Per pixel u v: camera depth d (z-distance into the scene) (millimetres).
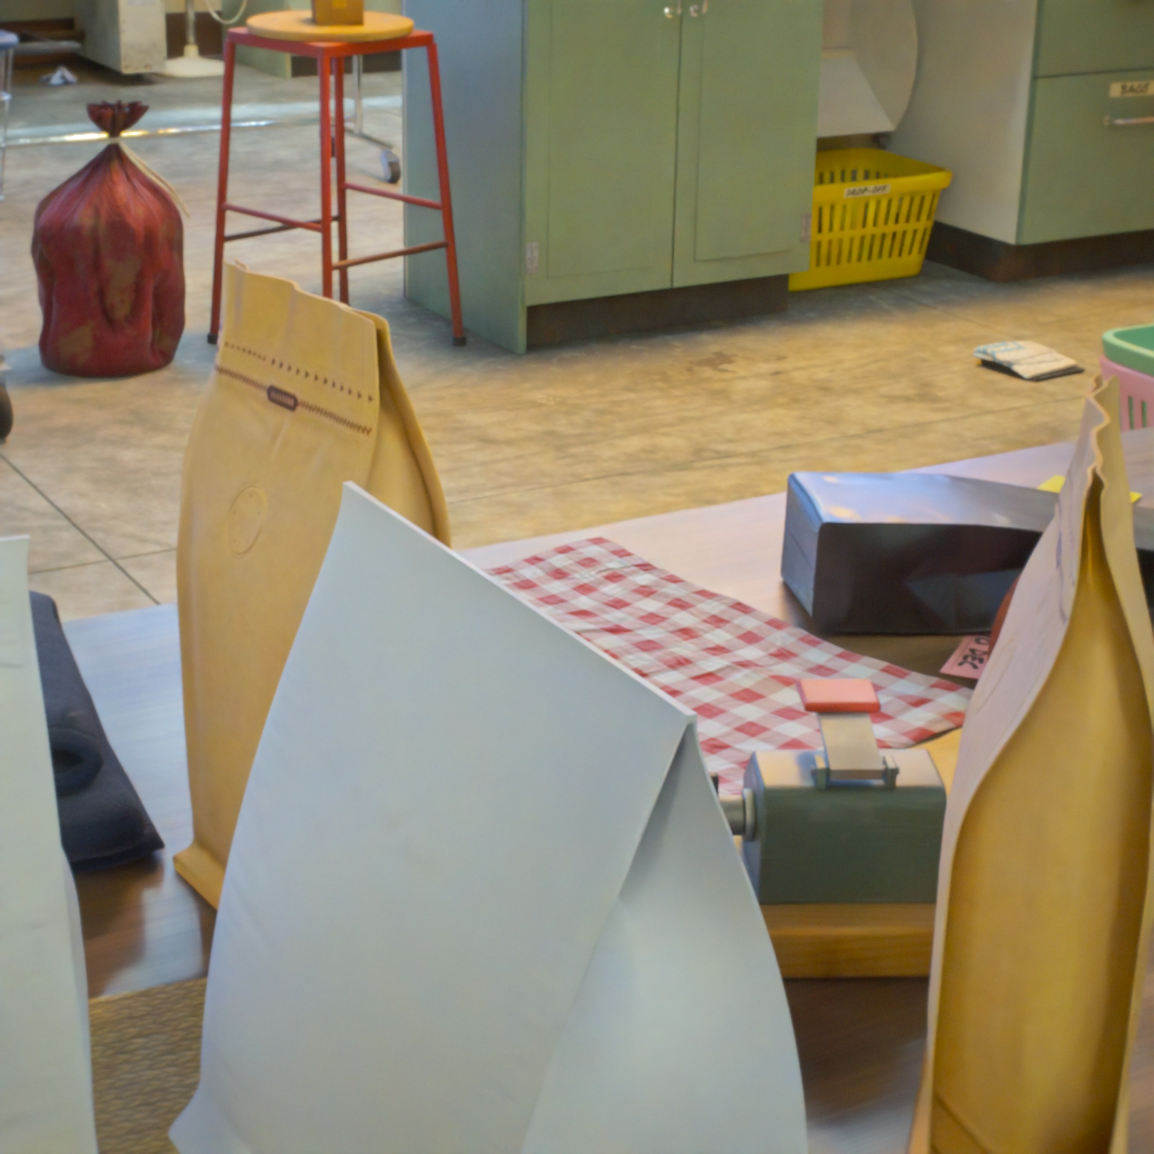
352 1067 672
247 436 885
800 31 4557
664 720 591
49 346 4264
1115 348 3594
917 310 4891
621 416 4119
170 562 3381
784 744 1100
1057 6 4874
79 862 964
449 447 3928
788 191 4671
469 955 631
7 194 5844
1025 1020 714
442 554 694
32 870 685
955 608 1230
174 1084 815
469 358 4465
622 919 630
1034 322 4814
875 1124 807
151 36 7450
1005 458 1532
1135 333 3677
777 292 4832
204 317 4721
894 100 5181
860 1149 793
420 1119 641
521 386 4288
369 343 807
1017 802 695
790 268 4741
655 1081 621
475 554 1340
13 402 4129
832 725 907
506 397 4218
